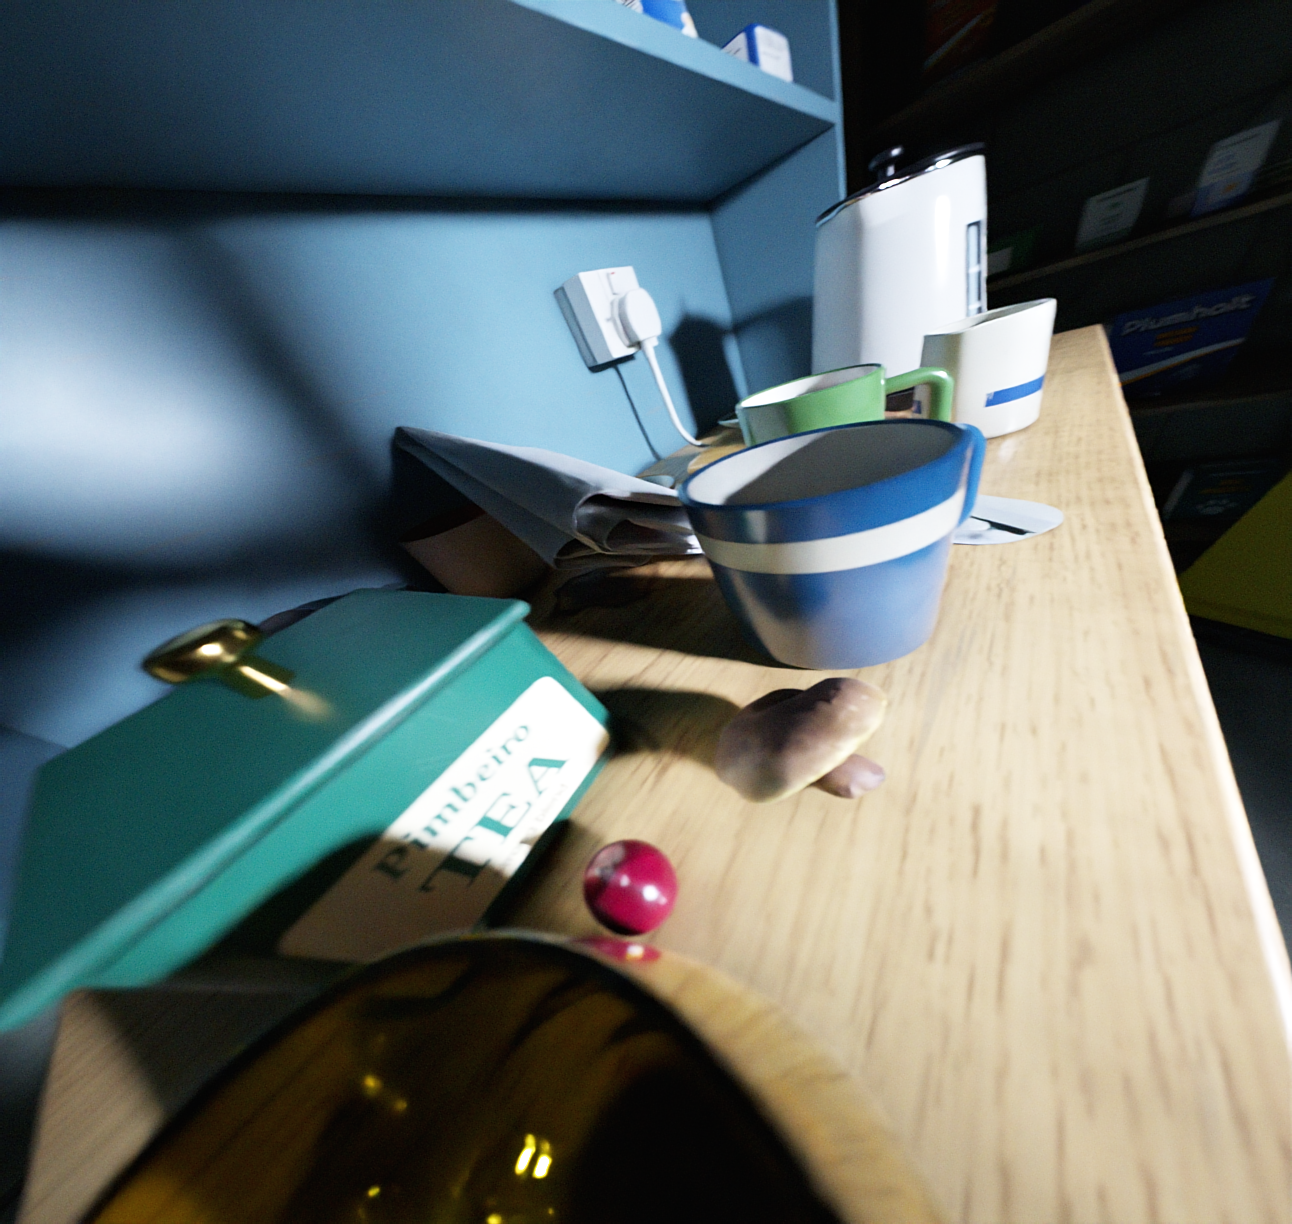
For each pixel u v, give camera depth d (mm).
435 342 324
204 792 77
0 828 150
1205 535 988
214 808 72
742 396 691
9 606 201
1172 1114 62
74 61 146
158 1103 103
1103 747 106
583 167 340
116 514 221
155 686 243
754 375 675
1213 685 810
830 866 102
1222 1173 57
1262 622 764
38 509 203
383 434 308
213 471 245
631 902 92
